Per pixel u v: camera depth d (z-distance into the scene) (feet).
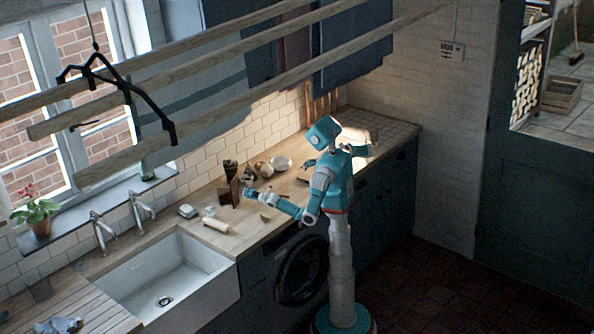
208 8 8.932
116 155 3.789
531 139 11.392
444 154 12.925
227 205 10.878
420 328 12.057
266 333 11.127
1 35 8.424
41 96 4.253
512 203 12.320
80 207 10.020
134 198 9.937
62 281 9.404
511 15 10.592
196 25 9.111
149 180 10.603
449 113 12.370
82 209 9.965
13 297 9.166
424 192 13.775
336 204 9.946
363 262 13.067
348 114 13.649
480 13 10.965
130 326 8.475
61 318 8.678
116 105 4.192
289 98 12.552
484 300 12.591
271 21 9.990
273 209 10.670
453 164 12.874
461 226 13.480
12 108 4.125
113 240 9.297
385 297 12.866
